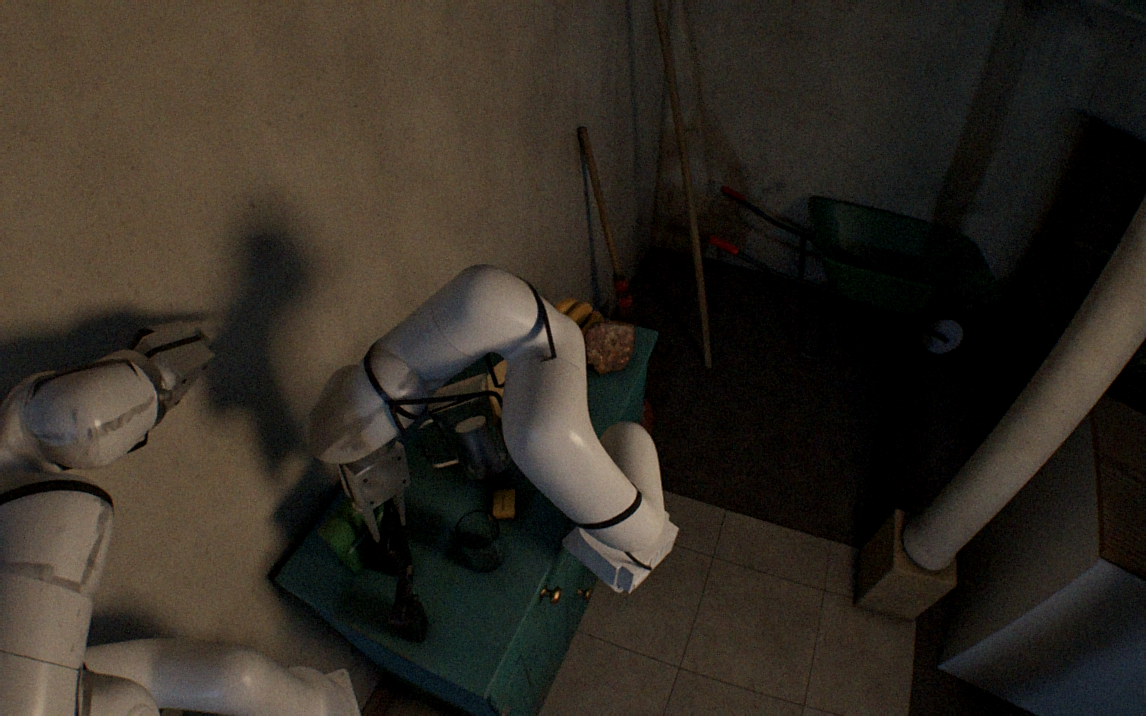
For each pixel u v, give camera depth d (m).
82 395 0.304
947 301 1.892
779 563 1.673
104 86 0.388
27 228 0.361
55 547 0.251
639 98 2.089
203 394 0.625
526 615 0.769
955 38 1.691
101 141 0.407
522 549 0.845
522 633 0.833
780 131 2.327
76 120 0.374
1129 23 1.250
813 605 1.555
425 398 0.502
